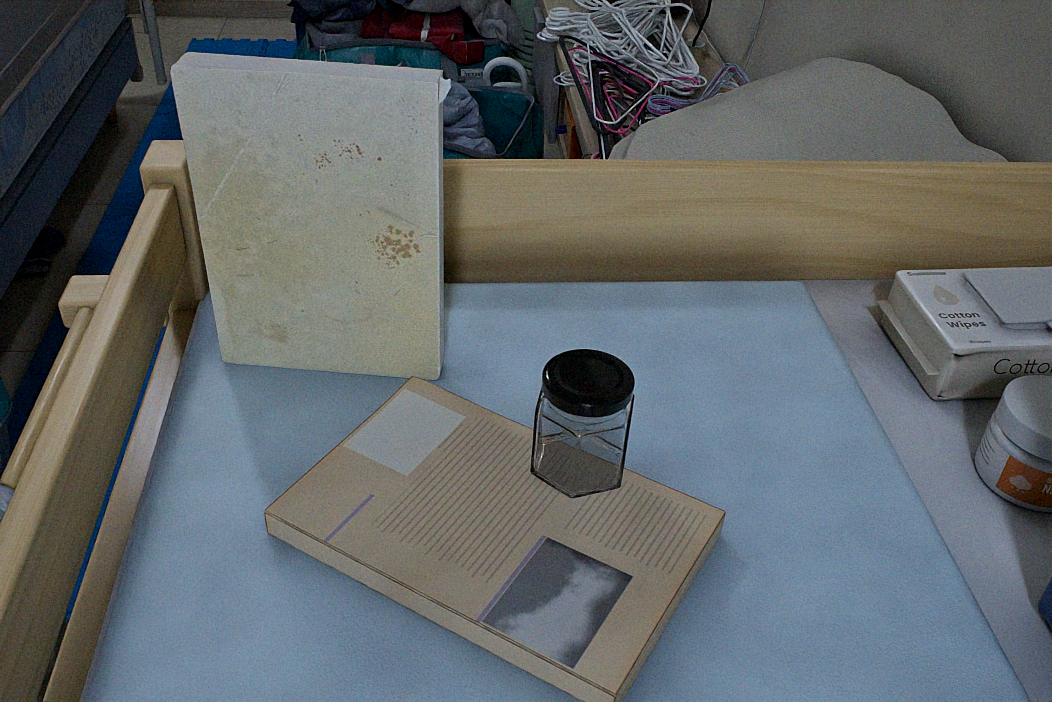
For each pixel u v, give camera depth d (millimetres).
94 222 2425
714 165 787
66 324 792
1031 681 540
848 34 1583
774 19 1919
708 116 1521
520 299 758
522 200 783
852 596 546
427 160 579
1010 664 519
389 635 512
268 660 496
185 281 775
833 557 568
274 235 617
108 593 567
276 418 639
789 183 795
